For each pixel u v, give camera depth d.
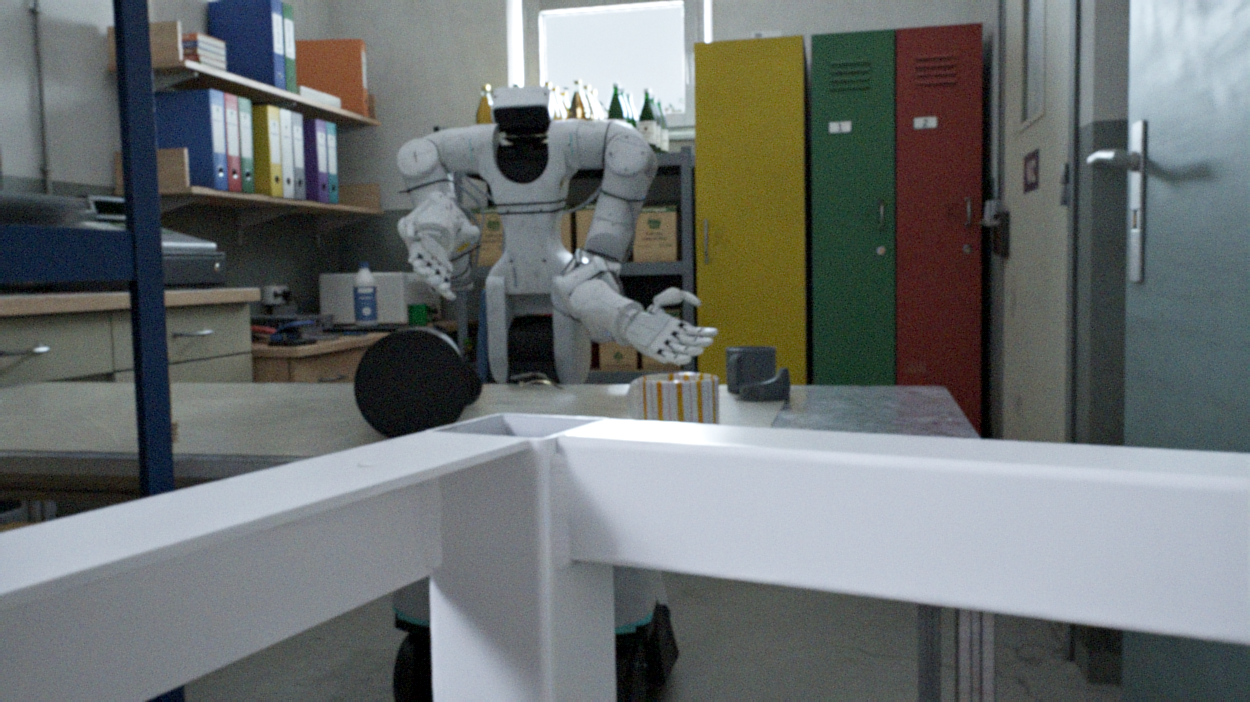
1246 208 0.993
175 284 2.982
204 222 3.782
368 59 4.695
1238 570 0.231
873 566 0.268
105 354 2.444
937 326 3.764
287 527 0.269
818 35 3.776
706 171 3.897
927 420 1.308
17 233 0.882
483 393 1.693
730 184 3.882
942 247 3.740
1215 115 1.073
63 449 1.221
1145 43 1.314
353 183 4.754
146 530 0.204
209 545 0.201
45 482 1.194
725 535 0.286
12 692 0.205
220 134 3.375
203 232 3.776
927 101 3.715
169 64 3.224
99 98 3.255
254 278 4.101
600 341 1.828
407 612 2.156
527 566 0.308
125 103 1.057
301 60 4.370
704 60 3.868
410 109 4.671
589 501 0.305
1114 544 0.242
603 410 1.455
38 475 1.196
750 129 3.851
